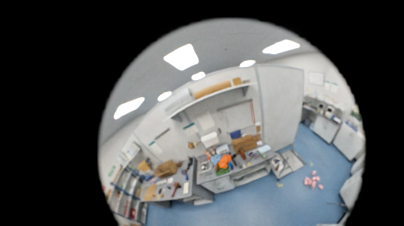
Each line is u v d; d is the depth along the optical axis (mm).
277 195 1288
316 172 1206
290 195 1184
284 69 676
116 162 1014
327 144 1461
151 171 1430
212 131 1228
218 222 1214
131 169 1529
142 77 567
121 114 843
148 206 1663
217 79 733
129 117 1532
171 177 1259
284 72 713
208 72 2999
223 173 1101
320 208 705
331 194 716
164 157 1291
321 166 1218
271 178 1575
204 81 714
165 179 1266
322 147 1496
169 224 1218
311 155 1525
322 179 1033
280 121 1378
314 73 983
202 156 1490
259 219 1088
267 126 1401
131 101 911
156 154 1185
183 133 1109
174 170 1286
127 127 1686
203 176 1157
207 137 1126
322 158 1317
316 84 1204
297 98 1056
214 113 1041
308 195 1009
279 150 2001
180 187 1029
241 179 1649
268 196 1340
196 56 1058
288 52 1052
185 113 920
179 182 1126
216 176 1099
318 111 1445
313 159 1433
